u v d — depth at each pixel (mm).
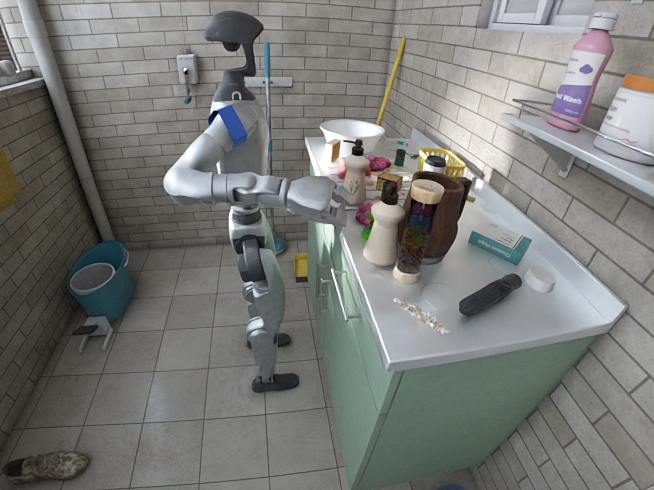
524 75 770
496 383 656
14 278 1207
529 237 802
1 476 984
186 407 1278
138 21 1358
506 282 616
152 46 1435
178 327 1613
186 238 2134
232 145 690
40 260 1379
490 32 871
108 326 1545
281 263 2073
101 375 1353
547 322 582
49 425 1147
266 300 1031
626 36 511
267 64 1493
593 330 580
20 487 966
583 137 531
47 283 1421
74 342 1478
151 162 1787
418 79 1362
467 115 1045
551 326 574
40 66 1316
